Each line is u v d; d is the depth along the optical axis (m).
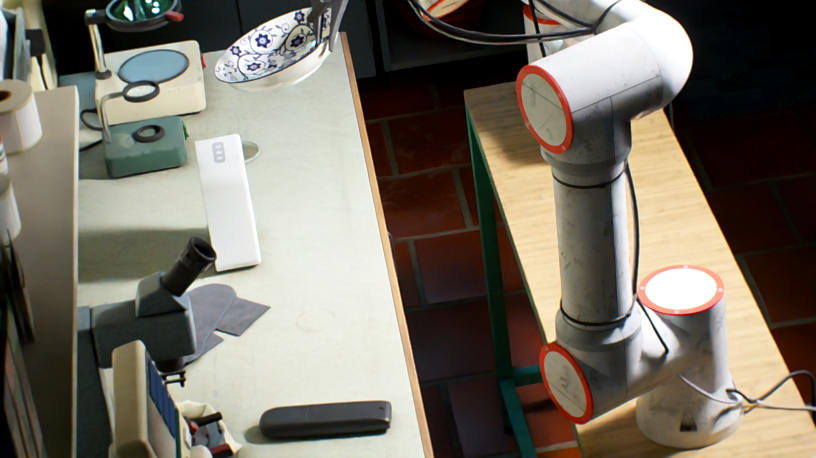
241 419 3.316
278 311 3.535
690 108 5.485
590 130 2.890
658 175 3.843
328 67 4.171
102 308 2.930
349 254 3.646
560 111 2.876
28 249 2.583
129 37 5.514
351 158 3.893
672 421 3.227
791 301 4.788
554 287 3.603
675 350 3.147
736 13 5.855
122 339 2.907
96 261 3.713
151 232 3.768
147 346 2.916
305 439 3.260
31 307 2.484
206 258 2.873
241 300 3.564
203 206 3.817
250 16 5.524
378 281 3.573
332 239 3.689
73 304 2.481
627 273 3.058
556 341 3.130
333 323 3.492
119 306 2.929
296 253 3.666
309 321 3.503
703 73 5.618
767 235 5.003
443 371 4.720
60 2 5.948
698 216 3.726
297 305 3.543
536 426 4.533
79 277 3.679
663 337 3.140
